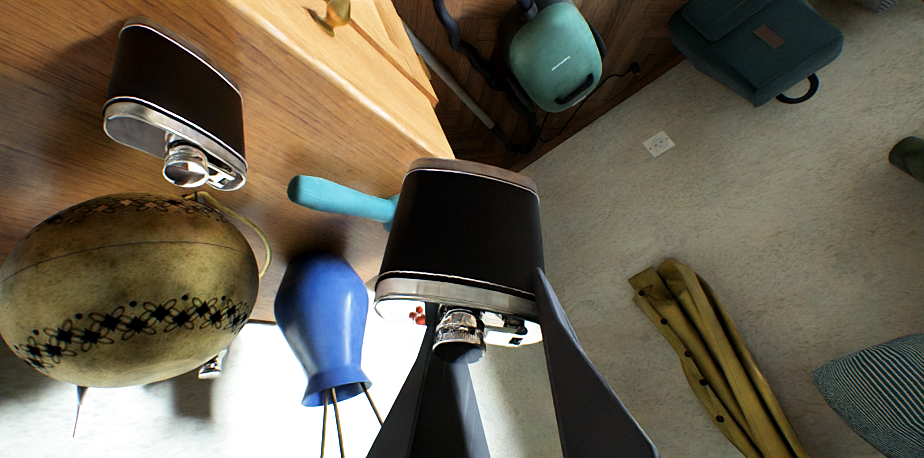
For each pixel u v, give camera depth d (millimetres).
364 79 371
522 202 189
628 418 97
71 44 222
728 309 1252
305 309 408
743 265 1264
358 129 337
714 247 1322
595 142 1670
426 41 1187
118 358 251
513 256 164
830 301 1128
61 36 218
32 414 349
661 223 1435
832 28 1108
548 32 1051
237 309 302
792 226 1225
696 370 1100
